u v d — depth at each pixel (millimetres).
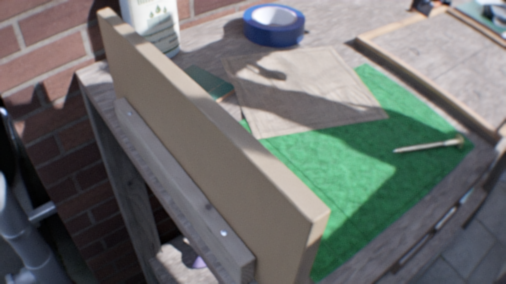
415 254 1037
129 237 1086
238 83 614
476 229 1352
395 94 579
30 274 1022
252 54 673
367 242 409
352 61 652
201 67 656
